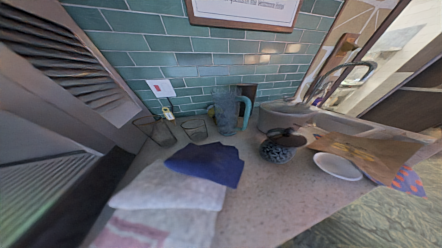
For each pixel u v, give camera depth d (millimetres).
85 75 214
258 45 408
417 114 1143
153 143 341
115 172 206
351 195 182
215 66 417
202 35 336
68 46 207
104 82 269
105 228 135
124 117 293
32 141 177
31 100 131
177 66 377
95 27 263
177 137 369
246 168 240
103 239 126
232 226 150
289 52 468
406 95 1166
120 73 343
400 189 192
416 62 974
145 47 316
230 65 432
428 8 1189
